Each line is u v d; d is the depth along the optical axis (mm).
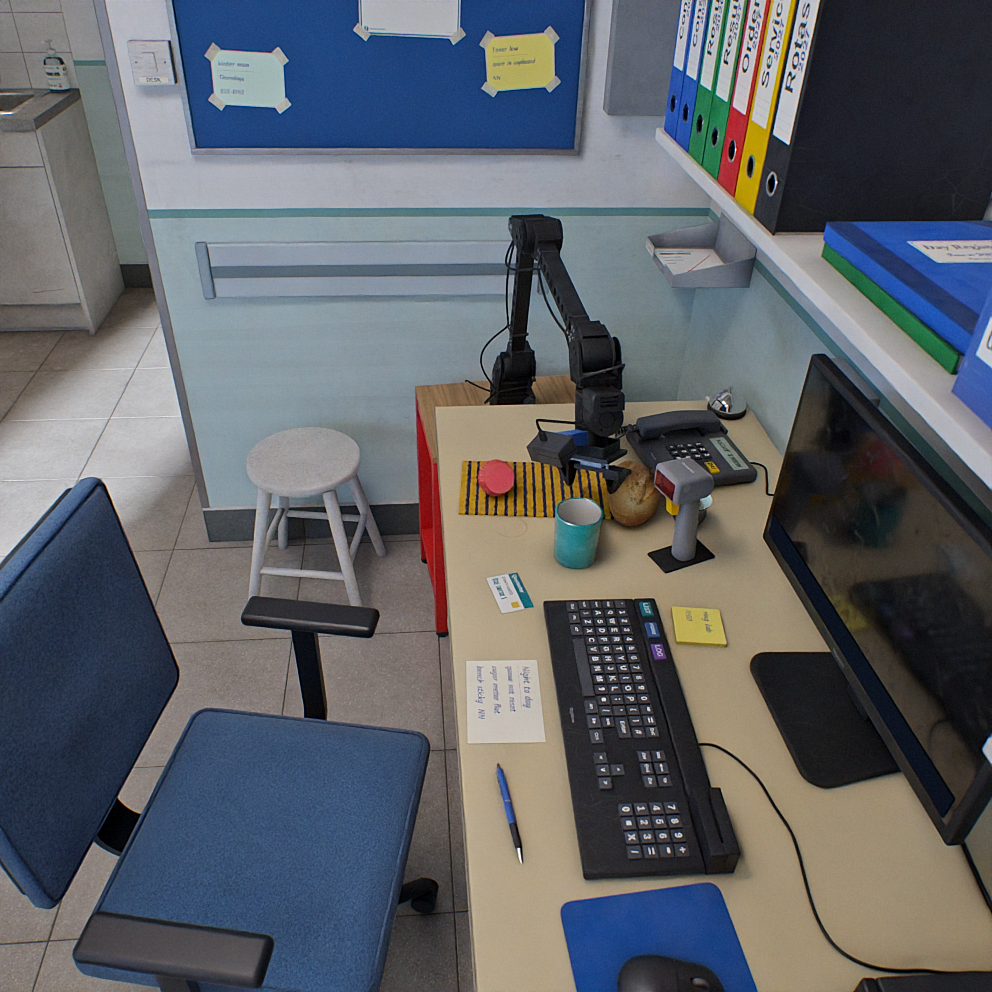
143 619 1316
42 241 3453
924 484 922
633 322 2309
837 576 1116
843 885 989
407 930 1664
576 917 946
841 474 1092
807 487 1185
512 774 1101
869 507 1031
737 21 1172
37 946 1613
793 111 1014
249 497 2526
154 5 1764
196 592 2422
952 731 894
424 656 2252
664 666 1237
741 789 1092
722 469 1633
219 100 1868
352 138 1945
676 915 951
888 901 974
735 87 1190
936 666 916
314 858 1294
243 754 1439
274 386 2318
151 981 1158
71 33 3480
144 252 4047
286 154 1946
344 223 2075
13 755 1021
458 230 2113
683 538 1420
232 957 970
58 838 1110
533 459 1396
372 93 1893
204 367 2264
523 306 1882
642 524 1535
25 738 1045
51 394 3295
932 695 926
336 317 2217
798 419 1200
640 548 1480
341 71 1860
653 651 1256
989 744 642
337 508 2168
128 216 3941
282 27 1798
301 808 1357
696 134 1359
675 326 2328
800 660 1261
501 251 2133
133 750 1297
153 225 2032
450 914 1693
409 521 2629
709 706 1201
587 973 897
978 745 854
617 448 1461
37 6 3411
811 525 1179
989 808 1077
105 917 1002
